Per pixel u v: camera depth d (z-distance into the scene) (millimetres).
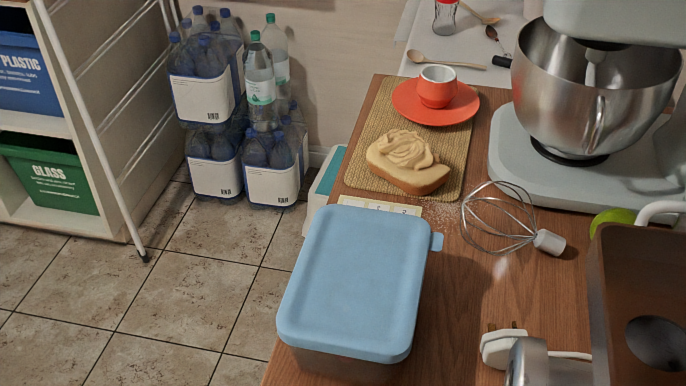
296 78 2155
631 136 813
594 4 725
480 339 719
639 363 403
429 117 1011
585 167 888
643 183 862
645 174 876
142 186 2133
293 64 2120
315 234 727
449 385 676
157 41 2089
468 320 739
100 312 1880
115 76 1872
